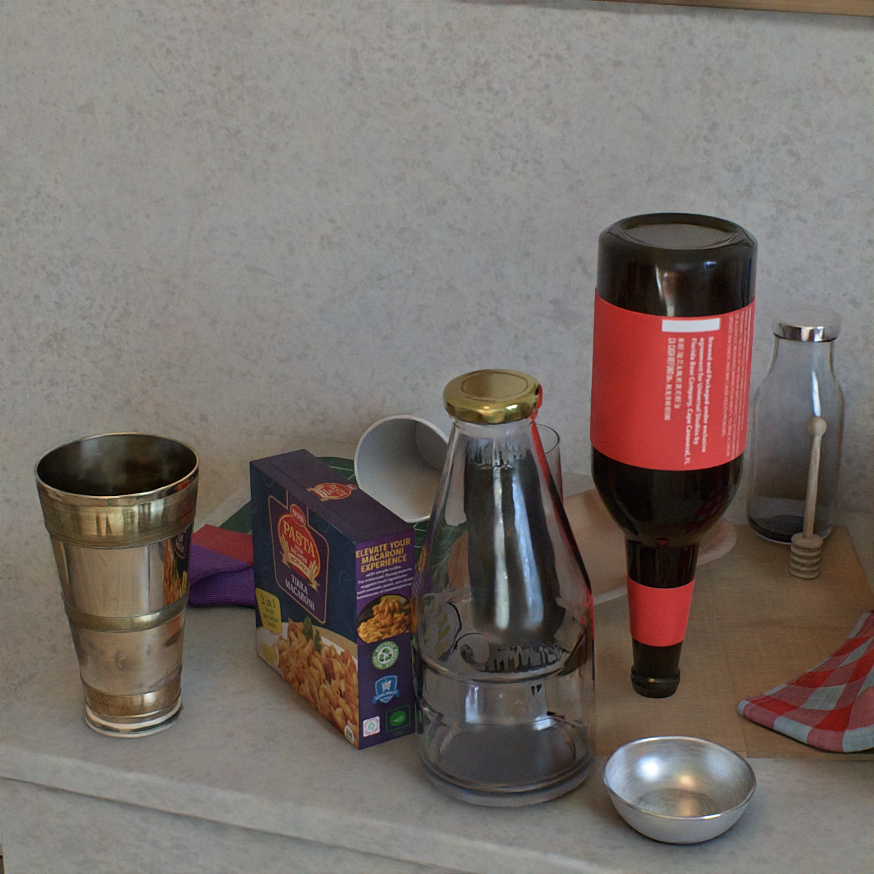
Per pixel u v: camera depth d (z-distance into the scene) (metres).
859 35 1.262
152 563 1.034
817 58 1.277
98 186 1.494
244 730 1.090
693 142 1.325
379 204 1.421
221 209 1.466
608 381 1.027
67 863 1.105
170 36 1.427
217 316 1.502
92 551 1.023
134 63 1.445
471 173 1.388
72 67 1.463
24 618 1.679
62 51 1.461
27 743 1.077
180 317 1.513
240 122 1.434
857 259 1.318
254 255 1.471
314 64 1.397
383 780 1.043
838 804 1.022
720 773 1.029
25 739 1.081
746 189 1.325
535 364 1.427
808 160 1.304
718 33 1.292
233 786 1.037
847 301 1.331
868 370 1.344
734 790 1.018
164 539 1.031
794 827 1.002
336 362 1.482
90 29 1.446
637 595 1.089
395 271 1.437
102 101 1.465
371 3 1.365
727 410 1.022
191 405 1.540
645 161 1.342
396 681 1.067
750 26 1.283
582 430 1.434
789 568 1.266
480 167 1.384
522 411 0.949
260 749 1.072
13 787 1.097
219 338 1.509
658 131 1.331
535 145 1.364
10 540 1.652
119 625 1.046
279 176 1.439
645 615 1.091
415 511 1.352
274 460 1.121
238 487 1.555
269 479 1.101
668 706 1.107
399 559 1.039
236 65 1.418
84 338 1.551
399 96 1.384
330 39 1.386
